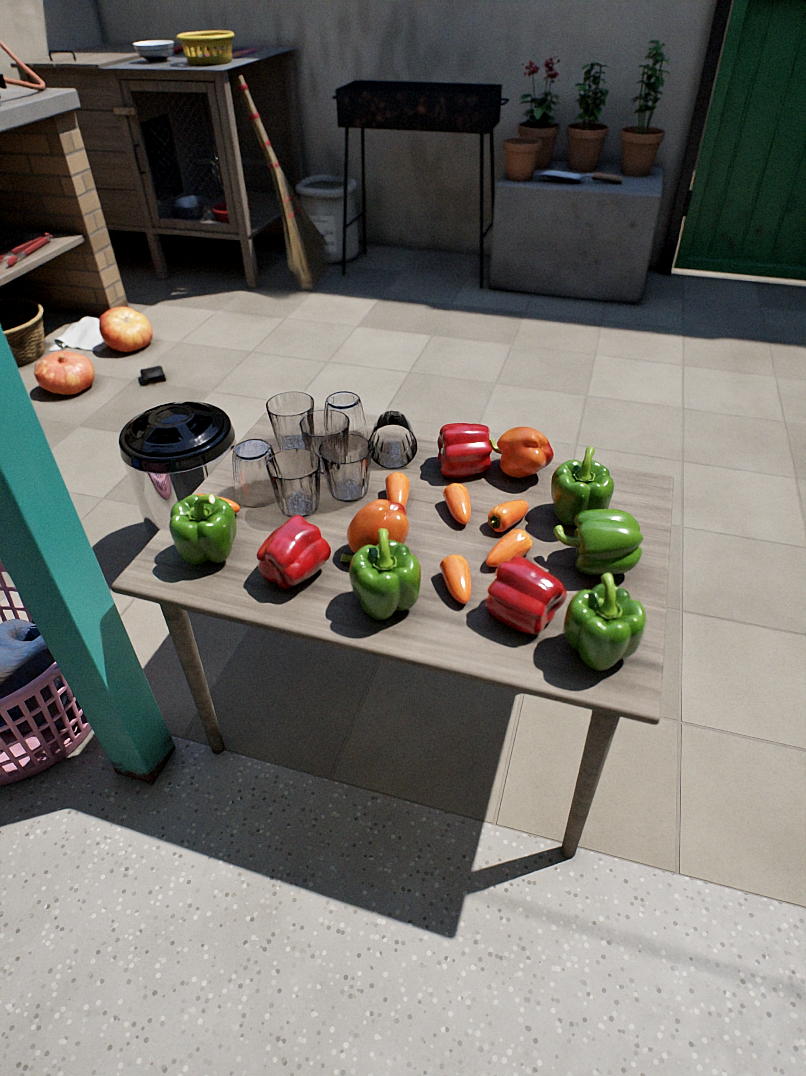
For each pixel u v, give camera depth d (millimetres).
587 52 2655
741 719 1334
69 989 1005
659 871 1121
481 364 2437
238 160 2678
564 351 2503
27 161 2459
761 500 1841
